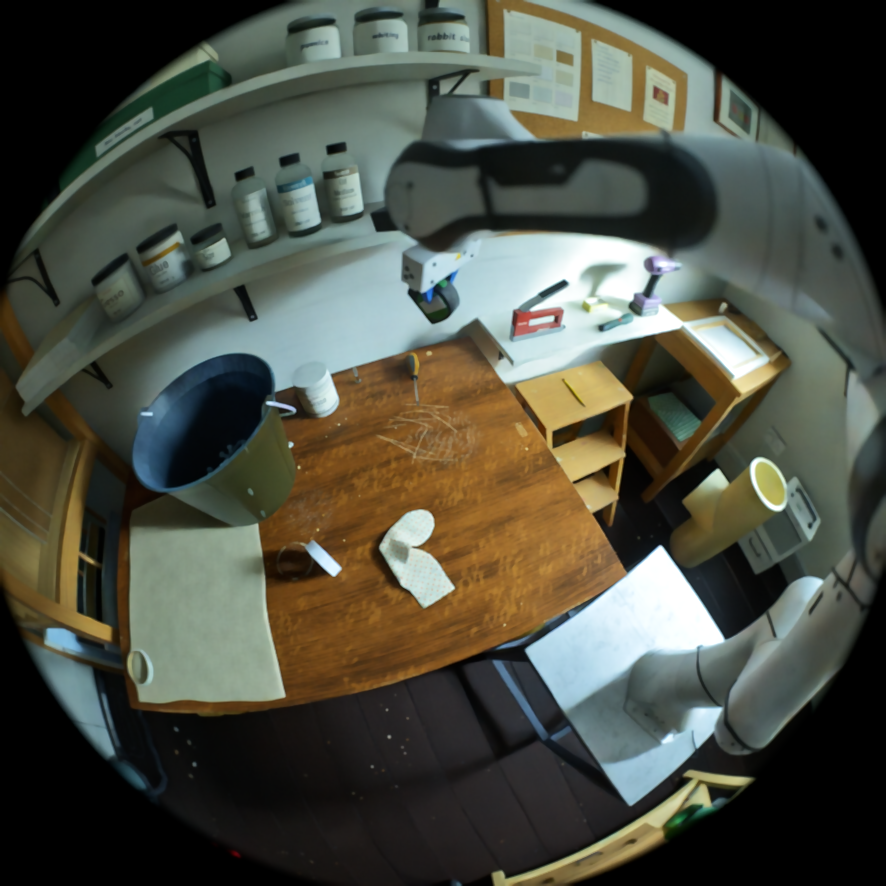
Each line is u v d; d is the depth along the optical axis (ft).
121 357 1.904
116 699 2.679
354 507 2.129
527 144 0.446
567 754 2.140
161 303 1.327
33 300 0.989
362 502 2.150
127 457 2.606
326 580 1.840
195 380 1.936
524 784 2.682
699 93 1.297
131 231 1.296
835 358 2.344
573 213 0.483
